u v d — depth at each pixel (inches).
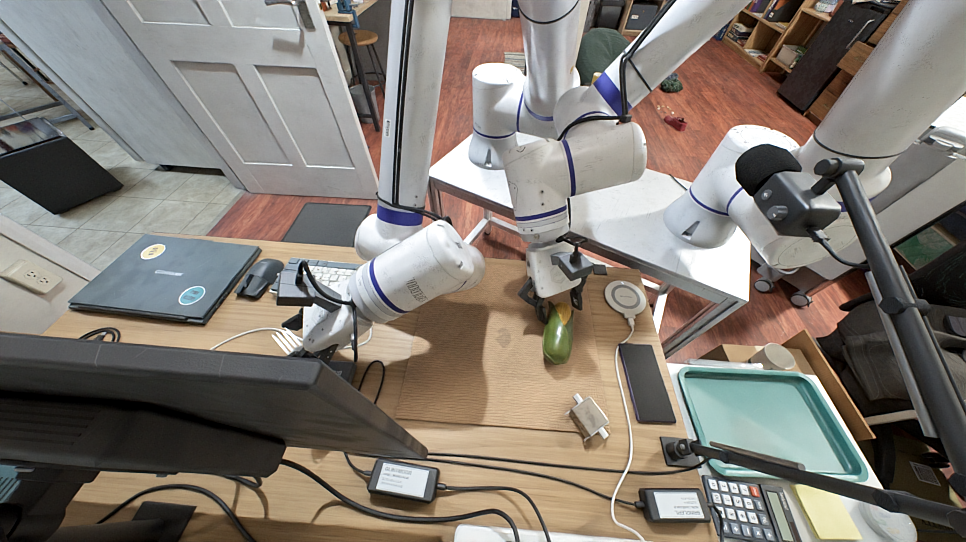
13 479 16.61
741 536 19.65
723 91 130.34
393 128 18.51
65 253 45.67
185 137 73.35
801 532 20.19
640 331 25.56
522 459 19.58
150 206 74.58
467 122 106.02
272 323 24.90
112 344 4.87
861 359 40.32
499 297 27.01
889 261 9.66
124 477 18.32
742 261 33.31
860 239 10.43
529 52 24.95
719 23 17.49
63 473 8.91
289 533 17.01
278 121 62.57
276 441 11.26
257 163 71.30
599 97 20.96
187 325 24.55
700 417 24.33
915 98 15.95
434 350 23.76
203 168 84.75
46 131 66.93
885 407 37.71
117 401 6.87
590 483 18.90
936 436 8.38
